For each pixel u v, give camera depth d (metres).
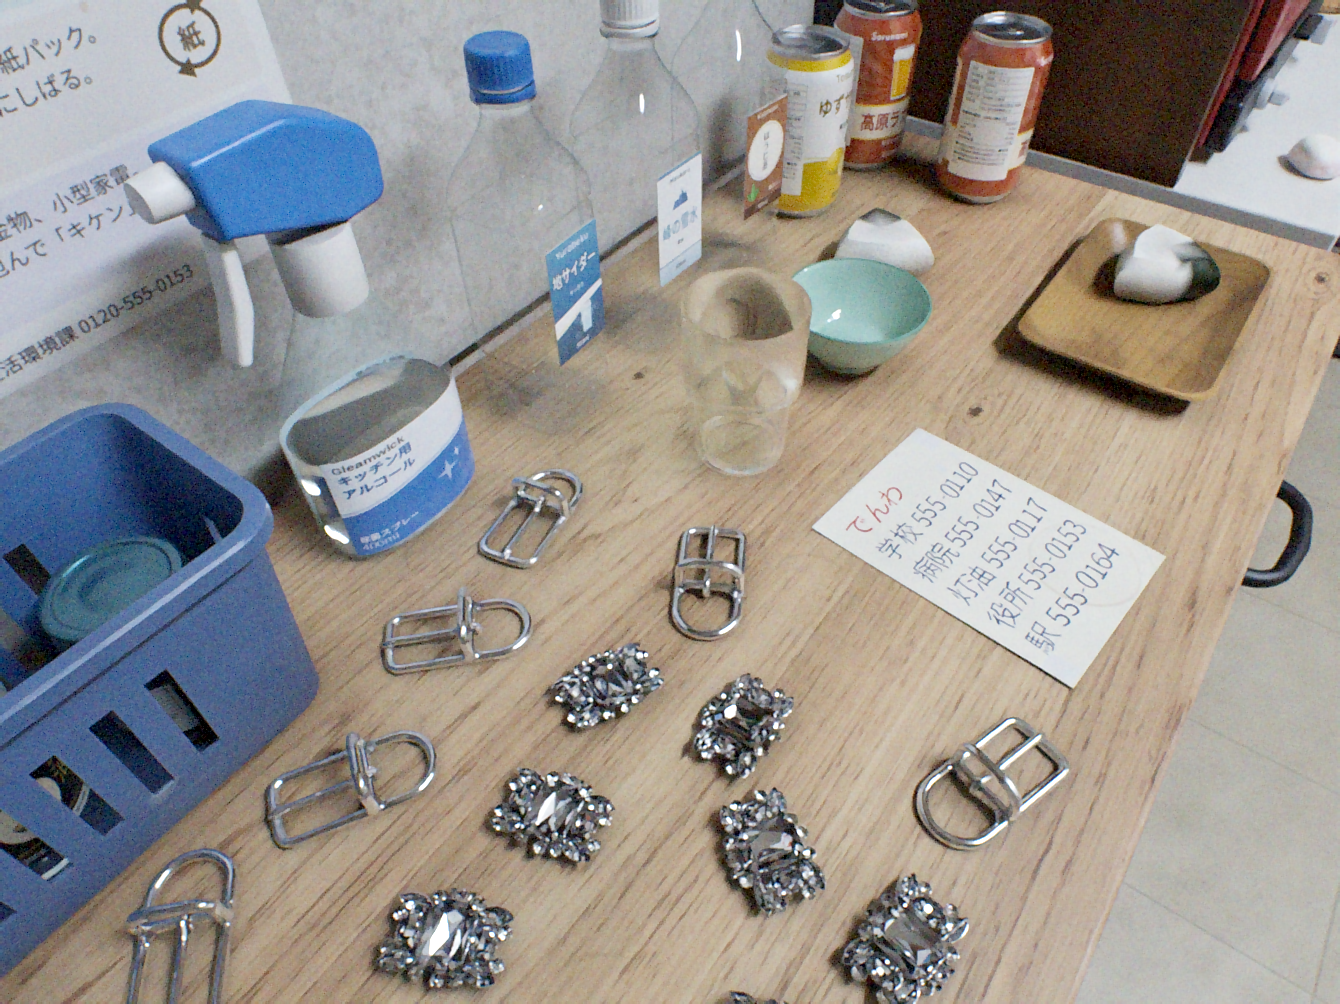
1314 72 0.871
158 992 0.333
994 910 0.349
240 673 0.363
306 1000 0.331
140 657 0.317
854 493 0.498
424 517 0.475
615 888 0.357
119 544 0.370
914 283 0.562
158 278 0.403
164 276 0.405
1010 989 0.331
